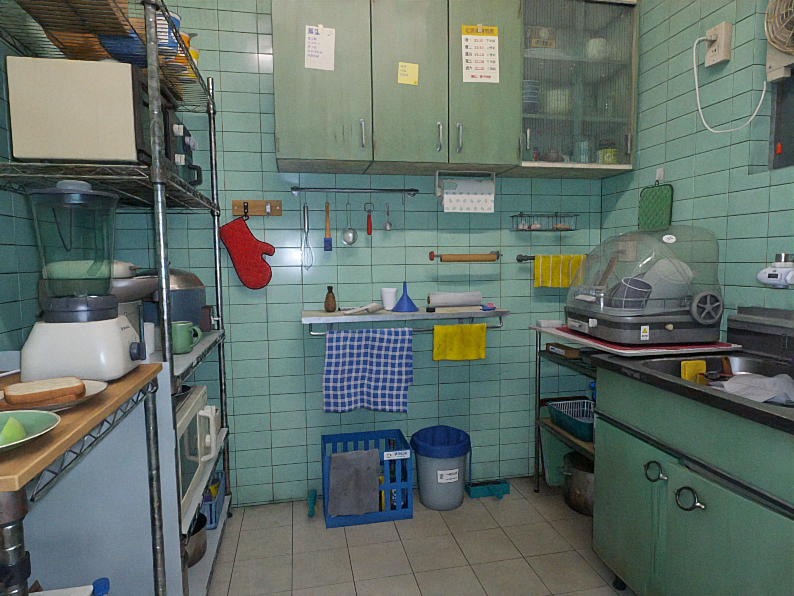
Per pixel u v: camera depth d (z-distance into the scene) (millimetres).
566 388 2461
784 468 987
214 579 1690
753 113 1620
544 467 2353
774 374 1463
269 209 2088
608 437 1547
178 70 1610
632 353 1526
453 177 2261
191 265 2066
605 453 1565
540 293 2392
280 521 2059
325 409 1944
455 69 1921
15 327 1402
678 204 1936
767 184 1571
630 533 1457
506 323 2369
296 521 2058
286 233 2133
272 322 2151
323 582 1667
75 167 1135
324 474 2007
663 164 2008
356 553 1829
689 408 1223
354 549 1855
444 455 2084
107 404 807
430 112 1914
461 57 1922
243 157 2074
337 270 2191
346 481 1982
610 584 1639
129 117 1159
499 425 2404
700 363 1518
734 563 1091
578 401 2257
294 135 1820
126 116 1157
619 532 1507
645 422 1380
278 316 2153
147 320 1687
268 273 2079
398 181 2212
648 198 2067
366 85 1858
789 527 976
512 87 1972
